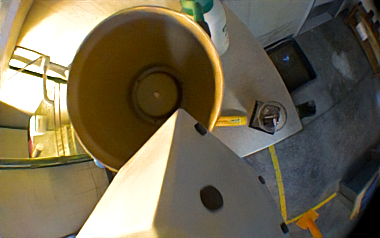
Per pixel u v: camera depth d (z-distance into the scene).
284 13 0.595
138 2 0.416
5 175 0.561
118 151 0.142
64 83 0.624
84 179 1.359
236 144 0.379
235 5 0.520
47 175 0.987
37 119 0.538
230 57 0.428
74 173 1.288
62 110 0.974
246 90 0.390
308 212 0.518
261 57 0.376
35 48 0.389
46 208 0.762
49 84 0.629
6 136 0.739
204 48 0.109
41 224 0.595
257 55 0.383
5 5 0.096
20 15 0.148
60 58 0.510
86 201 1.208
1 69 0.165
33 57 0.419
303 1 0.462
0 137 0.669
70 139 1.126
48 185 0.936
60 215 0.840
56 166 1.135
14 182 0.616
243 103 0.389
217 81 0.101
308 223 0.422
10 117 0.700
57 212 0.835
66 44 0.460
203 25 0.222
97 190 1.424
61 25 0.371
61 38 0.421
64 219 0.845
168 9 0.105
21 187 0.657
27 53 0.379
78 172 1.341
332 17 0.591
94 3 0.356
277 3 0.509
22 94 0.574
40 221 0.609
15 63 0.379
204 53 0.117
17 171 0.704
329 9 0.573
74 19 0.377
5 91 0.464
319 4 0.545
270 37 0.873
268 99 0.351
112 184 0.060
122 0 0.387
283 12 0.585
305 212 0.554
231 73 0.421
